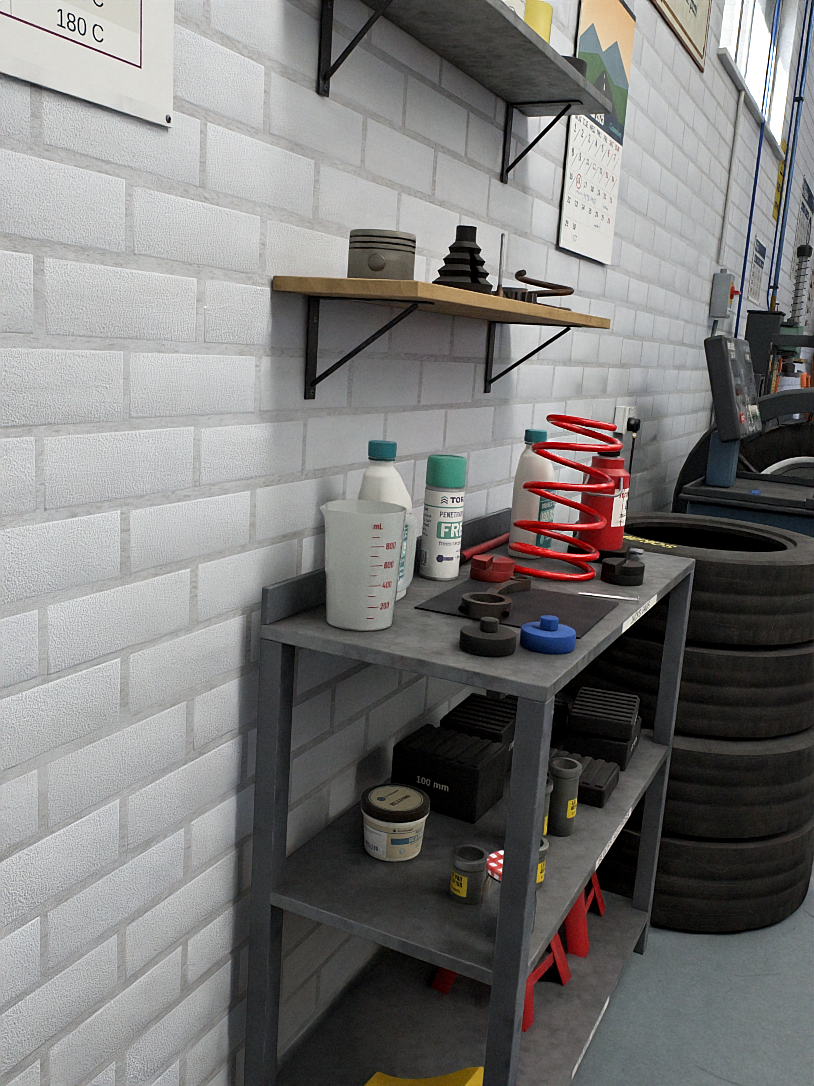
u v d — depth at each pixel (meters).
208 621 1.244
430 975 1.782
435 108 1.588
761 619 2.033
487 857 1.355
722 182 3.796
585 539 1.824
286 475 1.356
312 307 1.339
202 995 1.356
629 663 2.124
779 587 2.027
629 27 2.406
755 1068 1.744
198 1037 1.364
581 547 1.744
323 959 1.675
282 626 1.286
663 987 1.952
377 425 1.569
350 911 1.319
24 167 0.891
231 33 1.118
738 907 2.127
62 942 1.087
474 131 1.731
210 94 1.101
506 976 1.203
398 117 1.484
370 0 1.334
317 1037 1.605
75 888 1.095
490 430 2.008
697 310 3.727
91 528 1.034
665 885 2.121
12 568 0.947
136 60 0.986
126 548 1.088
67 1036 1.118
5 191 0.877
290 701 1.324
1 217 0.877
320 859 1.445
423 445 1.733
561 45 2.049
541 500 1.790
